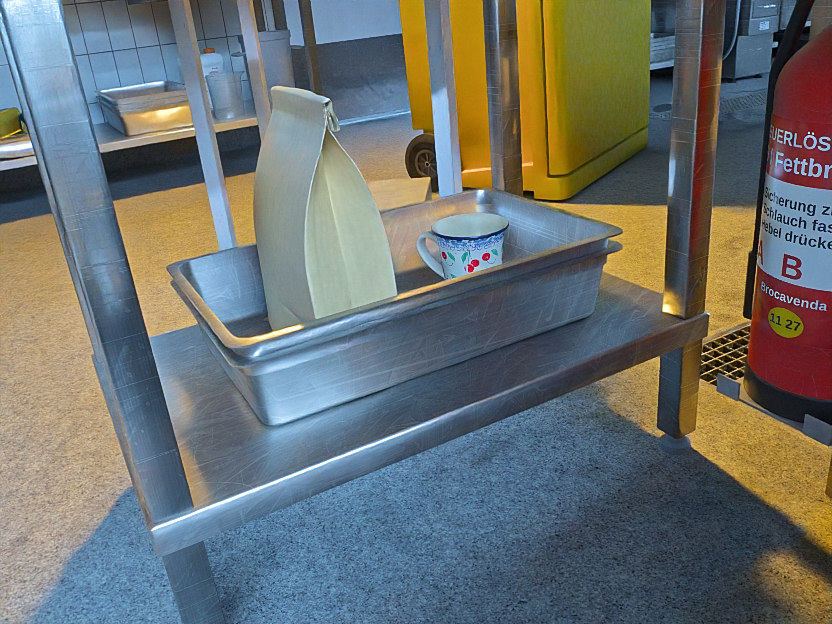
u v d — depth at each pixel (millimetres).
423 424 797
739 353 1317
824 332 718
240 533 991
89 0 3118
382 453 781
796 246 708
